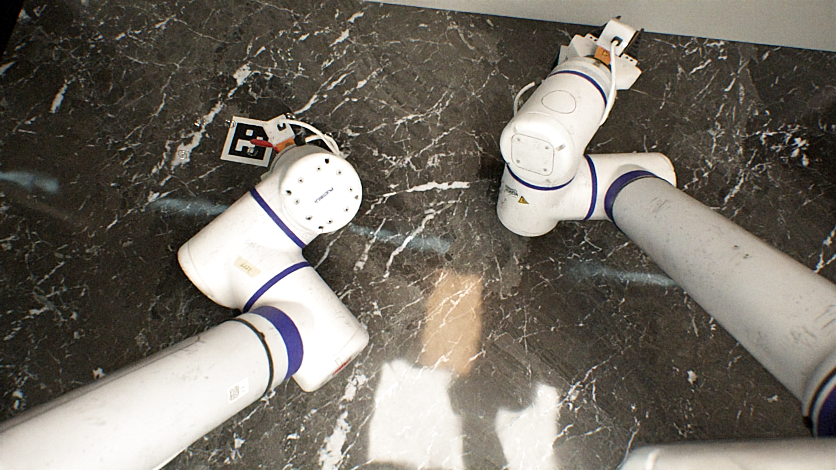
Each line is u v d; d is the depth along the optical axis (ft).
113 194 3.240
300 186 1.917
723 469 0.718
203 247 1.924
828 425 1.059
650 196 2.005
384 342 3.002
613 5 3.391
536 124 1.968
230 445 2.843
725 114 3.426
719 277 1.499
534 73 3.501
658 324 3.042
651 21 3.493
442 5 3.596
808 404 1.110
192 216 3.204
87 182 3.261
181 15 3.607
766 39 3.526
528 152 2.072
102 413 1.182
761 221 3.223
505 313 3.053
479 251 3.156
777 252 1.474
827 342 1.144
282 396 2.915
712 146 3.361
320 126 3.380
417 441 2.856
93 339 2.994
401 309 3.055
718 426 2.889
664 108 3.435
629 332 3.028
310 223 1.966
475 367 2.967
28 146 3.325
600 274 3.122
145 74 3.476
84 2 3.630
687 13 3.379
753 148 3.360
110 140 3.341
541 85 2.199
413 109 3.419
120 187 3.253
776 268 1.387
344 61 3.516
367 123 3.389
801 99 3.461
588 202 2.350
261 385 1.595
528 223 2.454
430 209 3.228
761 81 3.497
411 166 3.307
